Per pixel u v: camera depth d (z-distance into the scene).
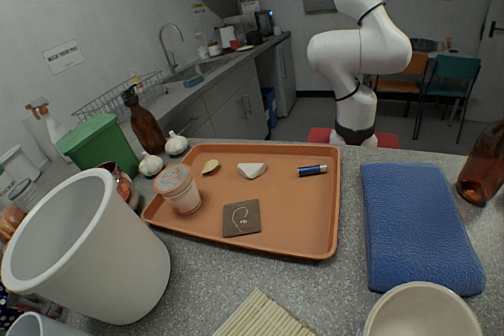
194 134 0.987
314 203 0.310
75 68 0.813
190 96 0.871
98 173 0.214
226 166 0.420
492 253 0.182
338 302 0.201
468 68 1.161
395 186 0.277
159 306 0.227
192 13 1.538
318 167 0.347
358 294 0.202
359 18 0.392
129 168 0.444
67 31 0.722
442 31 1.597
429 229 0.216
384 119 2.047
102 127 0.361
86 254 0.144
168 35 1.360
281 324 0.190
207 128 1.079
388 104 2.279
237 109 1.356
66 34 0.722
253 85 1.543
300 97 2.801
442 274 0.168
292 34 2.249
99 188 0.235
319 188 0.330
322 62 0.444
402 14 1.667
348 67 0.429
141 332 0.202
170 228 0.295
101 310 0.168
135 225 0.218
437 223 0.217
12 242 0.148
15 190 0.349
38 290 0.110
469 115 1.727
